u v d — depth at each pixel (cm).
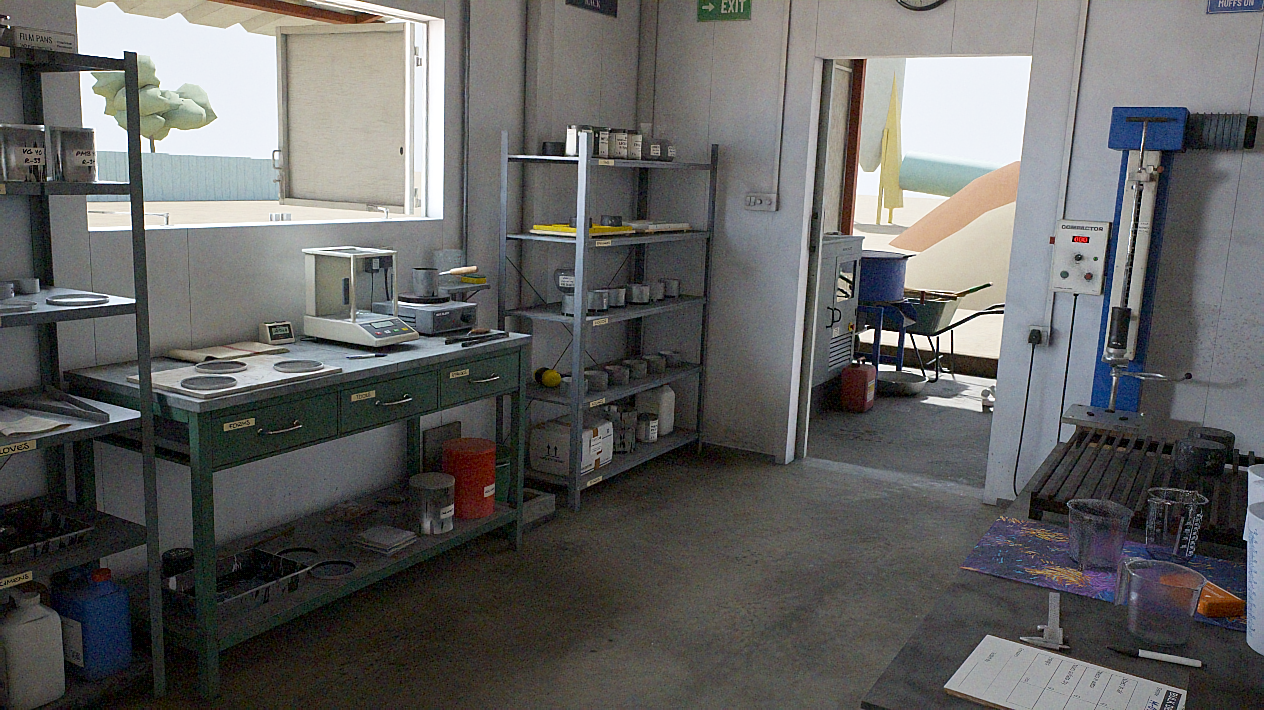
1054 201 452.9
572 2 487.5
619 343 567.3
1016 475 477.4
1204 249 426.2
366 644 320.6
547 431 461.1
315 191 459.4
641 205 550.3
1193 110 421.4
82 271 298.3
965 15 461.1
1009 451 477.5
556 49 482.2
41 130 243.4
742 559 403.7
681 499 473.5
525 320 482.0
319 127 452.9
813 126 509.0
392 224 404.3
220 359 315.3
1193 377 434.8
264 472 365.4
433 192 429.9
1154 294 425.2
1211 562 196.1
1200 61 417.8
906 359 833.3
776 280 524.7
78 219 295.3
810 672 314.7
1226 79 414.1
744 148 523.7
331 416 309.9
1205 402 433.8
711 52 525.7
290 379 293.5
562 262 509.3
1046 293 459.9
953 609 170.0
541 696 293.9
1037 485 220.8
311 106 453.4
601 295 464.4
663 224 499.9
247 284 348.7
